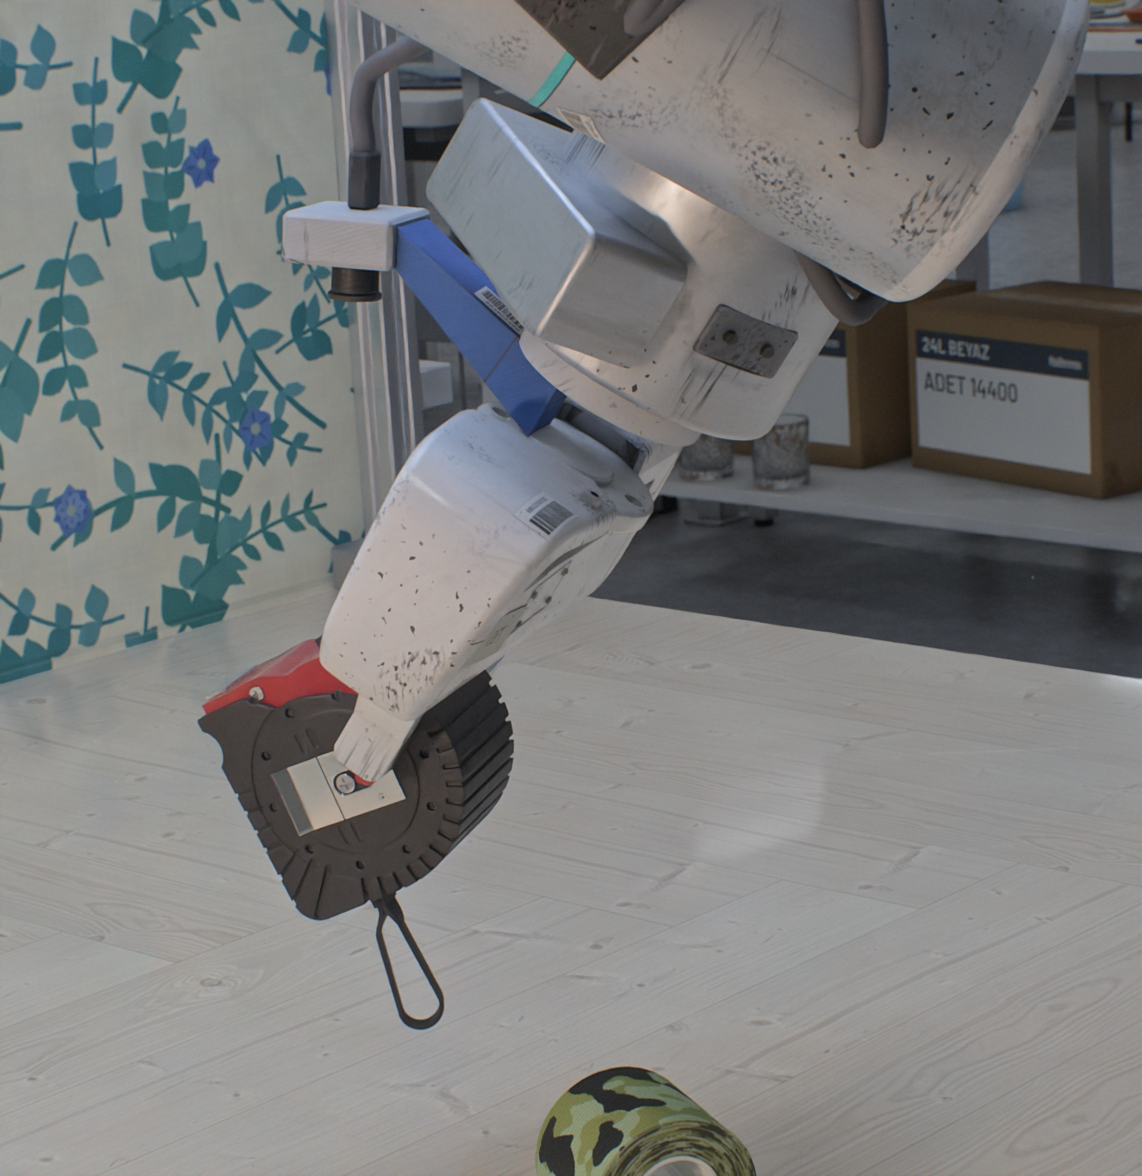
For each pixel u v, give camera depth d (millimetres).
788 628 1842
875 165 844
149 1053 1255
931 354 4710
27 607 1833
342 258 1016
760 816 1503
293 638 1888
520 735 1660
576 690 1738
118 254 1851
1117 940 1313
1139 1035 1213
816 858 1438
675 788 1554
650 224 952
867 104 829
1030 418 4571
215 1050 1254
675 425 996
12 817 1572
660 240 952
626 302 943
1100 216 5176
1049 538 4352
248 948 1367
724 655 1791
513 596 943
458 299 1013
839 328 4765
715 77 837
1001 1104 1157
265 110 1920
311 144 1950
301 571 1984
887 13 834
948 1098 1165
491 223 971
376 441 2002
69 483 1844
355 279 1028
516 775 1591
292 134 1938
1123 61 4078
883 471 4773
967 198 846
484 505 944
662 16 824
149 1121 1189
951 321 4664
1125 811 1477
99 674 1833
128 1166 1149
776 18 830
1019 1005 1250
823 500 4600
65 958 1368
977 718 1640
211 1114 1192
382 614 948
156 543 1897
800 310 967
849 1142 1132
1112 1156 1107
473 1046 1242
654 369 964
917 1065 1197
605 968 1317
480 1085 1203
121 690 1796
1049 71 843
